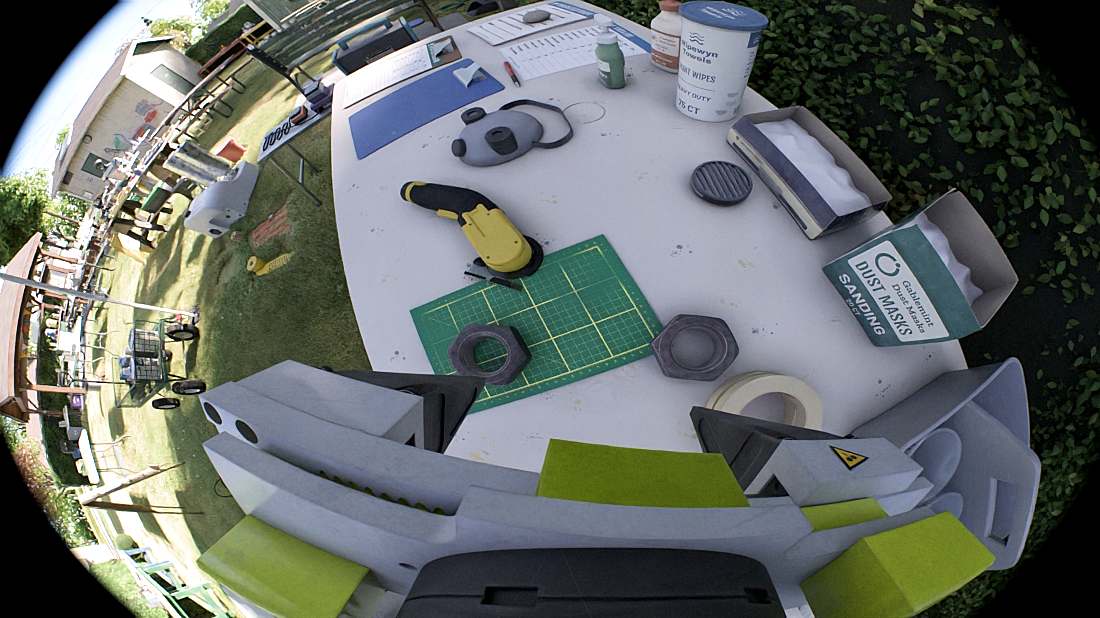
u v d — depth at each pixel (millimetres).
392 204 480
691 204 390
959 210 182
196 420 1409
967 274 202
